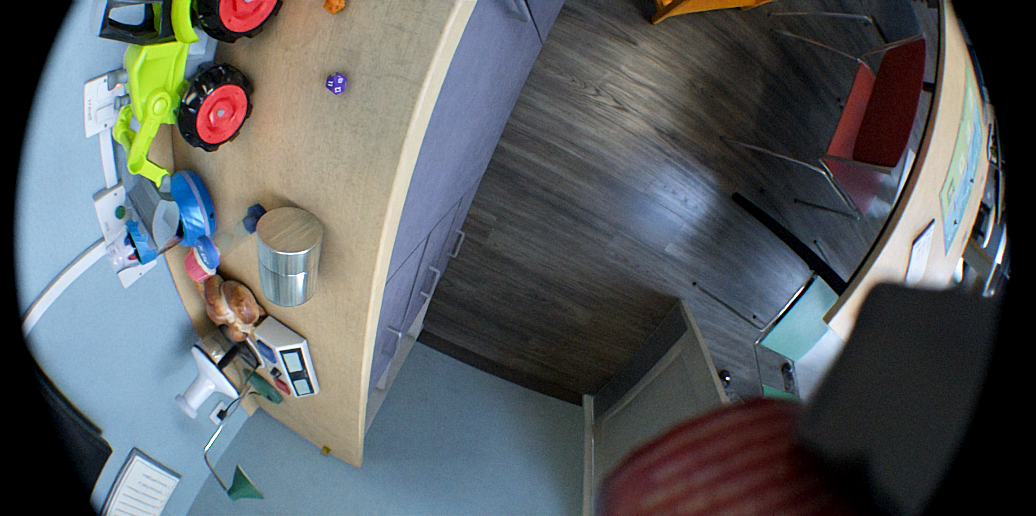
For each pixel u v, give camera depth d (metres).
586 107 0.995
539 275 1.361
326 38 0.200
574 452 1.369
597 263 1.284
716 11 0.719
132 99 0.097
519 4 0.280
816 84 0.711
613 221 1.181
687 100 0.908
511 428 1.377
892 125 0.217
